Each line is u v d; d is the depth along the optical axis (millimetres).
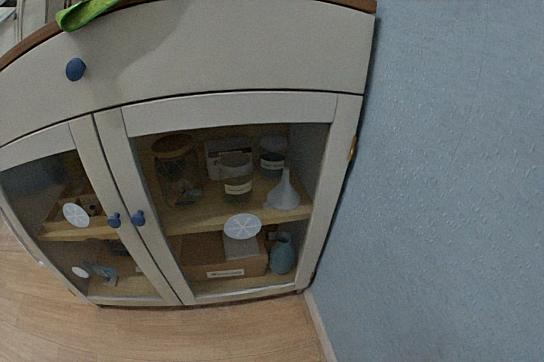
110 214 308
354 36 225
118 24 154
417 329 212
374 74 269
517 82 77
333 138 320
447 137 173
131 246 364
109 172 265
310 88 264
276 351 528
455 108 155
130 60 187
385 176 287
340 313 448
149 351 473
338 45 231
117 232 335
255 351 525
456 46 128
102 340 453
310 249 492
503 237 112
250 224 405
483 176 135
